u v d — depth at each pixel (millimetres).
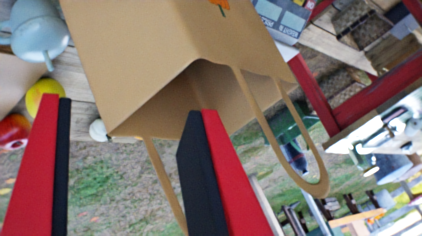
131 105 526
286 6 975
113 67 546
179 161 90
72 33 590
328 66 3605
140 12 530
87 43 574
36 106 908
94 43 568
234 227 69
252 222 70
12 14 721
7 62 825
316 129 4839
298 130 4171
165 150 3691
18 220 60
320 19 2486
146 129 603
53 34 708
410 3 2202
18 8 715
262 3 916
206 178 76
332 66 3598
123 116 532
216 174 77
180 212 562
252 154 4634
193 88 740
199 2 562
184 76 743
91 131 1159
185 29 498
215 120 86
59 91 921
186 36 493
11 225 59
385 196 11238
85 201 3920
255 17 671
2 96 901
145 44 522
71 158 3146
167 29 506
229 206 72
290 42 1055
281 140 4256
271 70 604
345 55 3015
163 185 567
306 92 2468
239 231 68
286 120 3944
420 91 2172
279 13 968
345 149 2503
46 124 74
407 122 2558
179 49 494
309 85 2462
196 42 496
